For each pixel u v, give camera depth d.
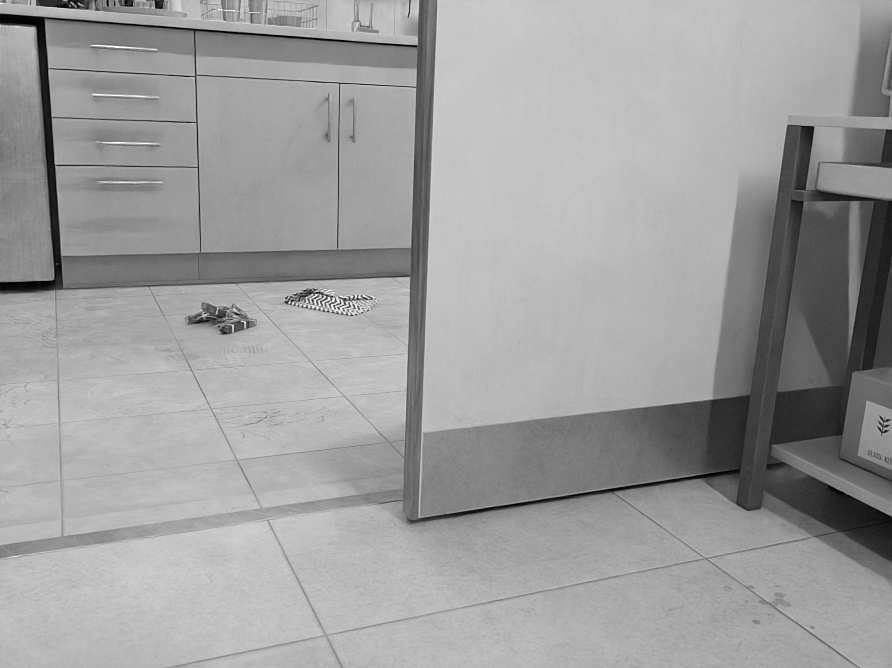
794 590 1.272
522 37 1.284
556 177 1.363
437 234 1.306
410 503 1.403
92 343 2.370
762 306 1.459
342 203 3.277
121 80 2.879
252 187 3.131
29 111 2.789
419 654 1.084
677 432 1.588
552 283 1.407
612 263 1.443
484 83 1.277
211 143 3.039
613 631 1.151
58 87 2.812
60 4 2.845
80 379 2.069
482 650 1.098
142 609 1.154
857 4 1.515
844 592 1.273
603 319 1.464
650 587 1.262
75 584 1.206
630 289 1.471
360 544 1.349
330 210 3.265
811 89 1.520
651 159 1.424
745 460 1.518
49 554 1.282
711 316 1.555
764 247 1.565
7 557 1.266
